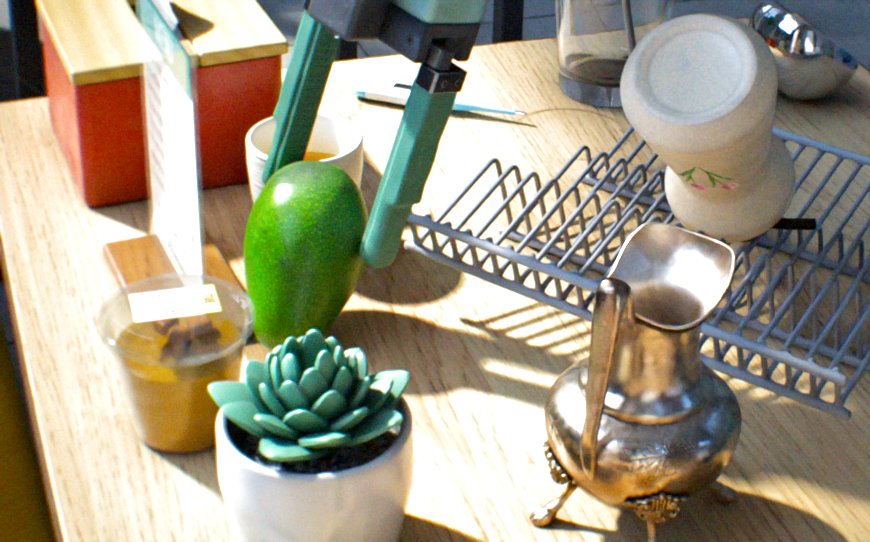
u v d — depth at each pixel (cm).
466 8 82.4
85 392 83.1
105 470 77.9
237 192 102.0
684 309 74.9
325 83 89.0
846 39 315.3
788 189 89.9
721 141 80.4
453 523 76.5
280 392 69.3
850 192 106.6
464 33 83.3
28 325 87.9
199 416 78.1
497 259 97.1
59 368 84.8
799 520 78.1
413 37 81.5
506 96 115.7
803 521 78.1
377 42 301.7
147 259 93.1
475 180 93.9
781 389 81.3
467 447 81.6
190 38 99.5
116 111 96.9
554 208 91.6
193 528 74.8
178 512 75.7
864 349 89.6
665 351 71.9
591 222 98.6
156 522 74.9
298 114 88.7
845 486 80.5
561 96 116.2
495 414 84.1
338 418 69.7
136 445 79.8
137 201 100.3
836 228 102.5
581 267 96.8
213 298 78.7
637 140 111.1
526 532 76.3
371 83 113.6
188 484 77.5
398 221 85.8
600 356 70.2
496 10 185.0
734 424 74.4
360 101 113.8
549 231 97.2
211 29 100.7
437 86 82.2
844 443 83.6
